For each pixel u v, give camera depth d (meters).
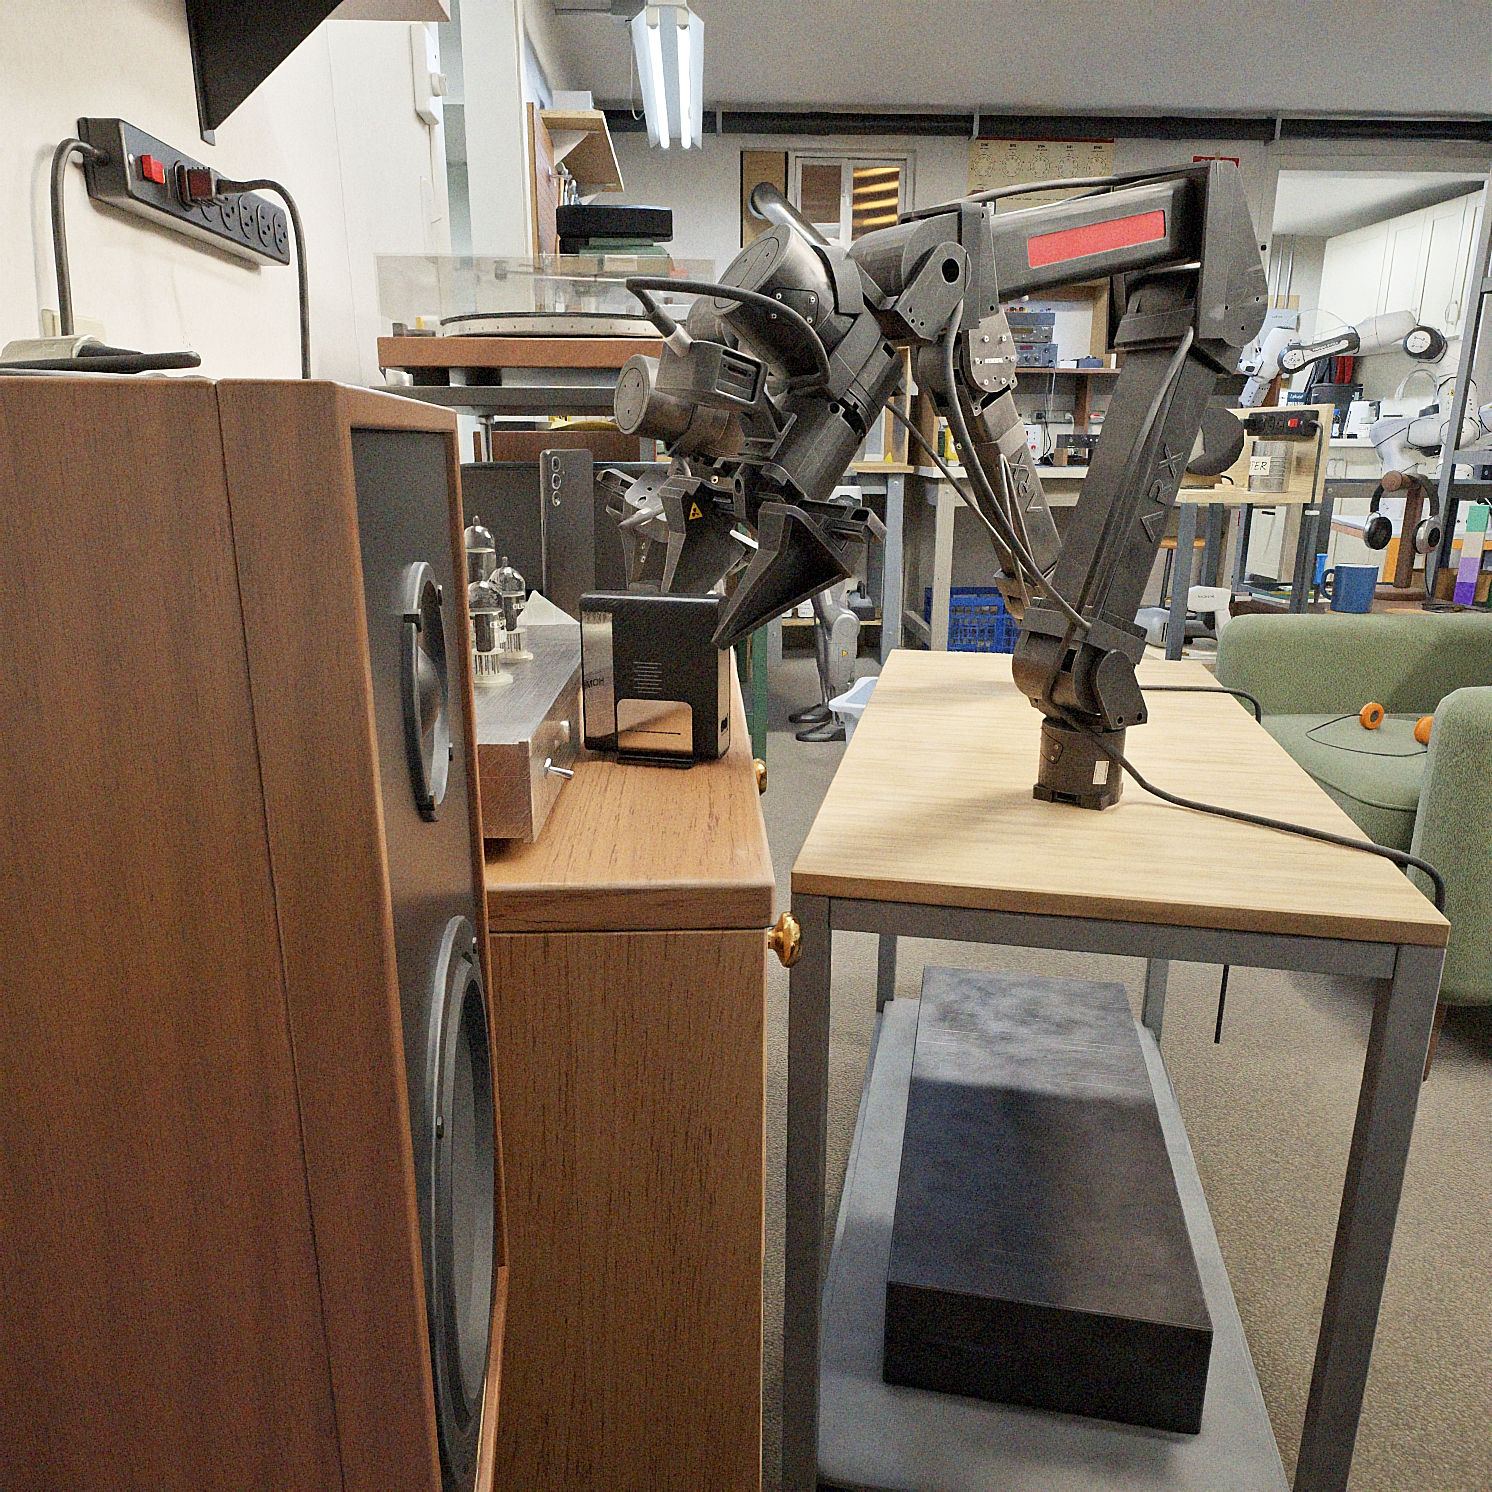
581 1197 0.509
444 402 1.116
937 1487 0.832
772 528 0.598
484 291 2.717
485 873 0.480
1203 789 0.871
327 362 1.244
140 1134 0.226
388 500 0.267
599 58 3.818
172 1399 0.243
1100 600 0.760
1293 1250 1.291
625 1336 0.530
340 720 0.211
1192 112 4.420
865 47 3.701
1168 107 4.355
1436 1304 1.211
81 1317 0.235
